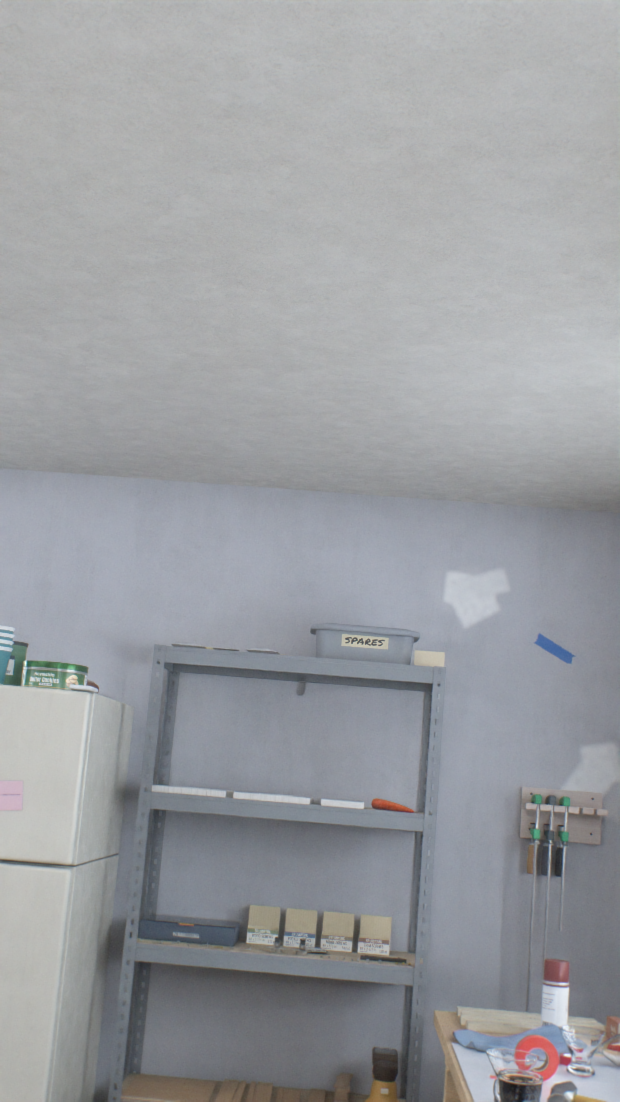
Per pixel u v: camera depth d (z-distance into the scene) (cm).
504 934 411.1
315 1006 409.2
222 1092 386.2
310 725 424.6
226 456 401.2
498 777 419.7
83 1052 374.9
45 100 194.0
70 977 348.8
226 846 418.7
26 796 342.3
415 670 390.7
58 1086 343.8
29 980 334.1
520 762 420.3
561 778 419.0
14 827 341.0
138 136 202.7
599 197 210.4
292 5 165.2
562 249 231.2
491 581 430.9
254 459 402.0
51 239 245.5
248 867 417.3
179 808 385.8
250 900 415.5
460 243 232.3
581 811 406.8
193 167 211.6
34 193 226.2
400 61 175.9
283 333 286.6
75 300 276.8
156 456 408.6
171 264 252.8
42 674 363.0
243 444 385.0
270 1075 406.0
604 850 414.6
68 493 440.9
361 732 423.7
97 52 179.8
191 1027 409.3
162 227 236.0
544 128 190.2
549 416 331.9
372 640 400.2
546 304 257.4
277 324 281.3
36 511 440.2
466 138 195.0
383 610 430.4
